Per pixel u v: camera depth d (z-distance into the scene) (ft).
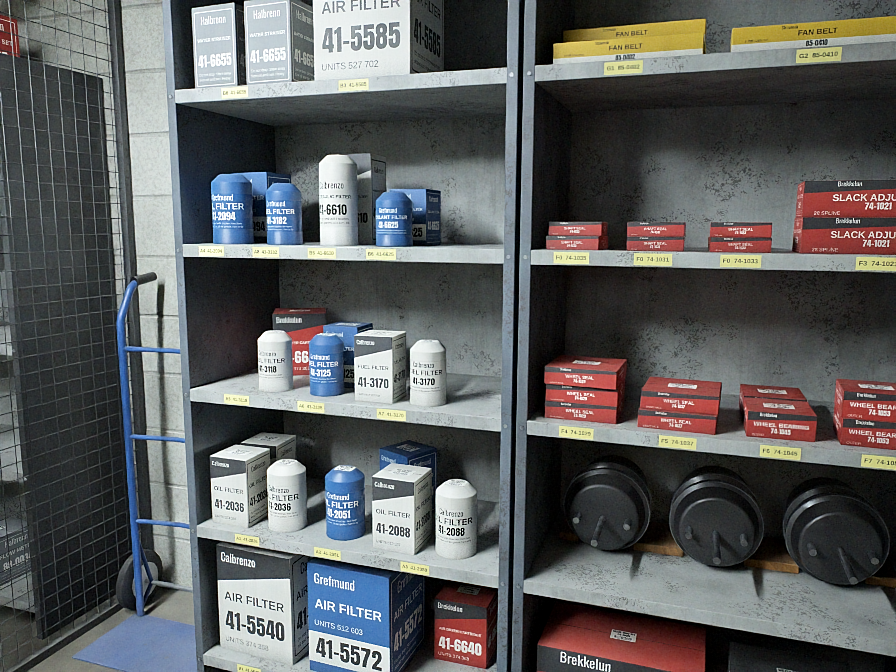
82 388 7.914
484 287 6.828
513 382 5.366
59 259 7.539
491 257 5.257
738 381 6.205
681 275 6.234
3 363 9.012
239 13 5.835
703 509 5.589
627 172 6.259
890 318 5.762
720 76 4.784
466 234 6.812
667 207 6.193
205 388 6.347
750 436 4.964
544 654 5.720
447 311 6.984
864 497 5.544
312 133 7.185
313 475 7.751
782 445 4.789
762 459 6.231
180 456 8.341
